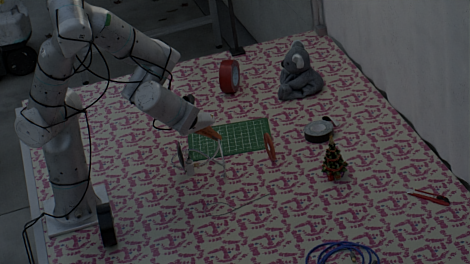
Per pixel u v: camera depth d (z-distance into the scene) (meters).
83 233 3.217
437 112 3.355
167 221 3.232
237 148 3.593
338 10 4.223
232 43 6.237
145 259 3.062
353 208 3.198
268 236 3.107
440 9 3.147
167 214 3.268
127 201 3.359
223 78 3.920
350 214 3.170
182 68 4.229
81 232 3.223
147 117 3.872
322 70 4.088
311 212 3.200
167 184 3.430
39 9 7.056
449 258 2.926
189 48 6.232
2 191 4.942
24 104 4.071
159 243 3.129
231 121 3.781
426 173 3.337
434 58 3.274
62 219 3.260
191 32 6.448
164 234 3.169
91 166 3.585
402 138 3.552
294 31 5.344
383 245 3.011
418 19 3.333
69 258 3.104
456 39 3.075
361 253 2.976
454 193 3.218
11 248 4.503
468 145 3.188
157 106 3.095
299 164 3.463
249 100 3.917
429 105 3.434
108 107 3.977
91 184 3.297
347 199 3.246
